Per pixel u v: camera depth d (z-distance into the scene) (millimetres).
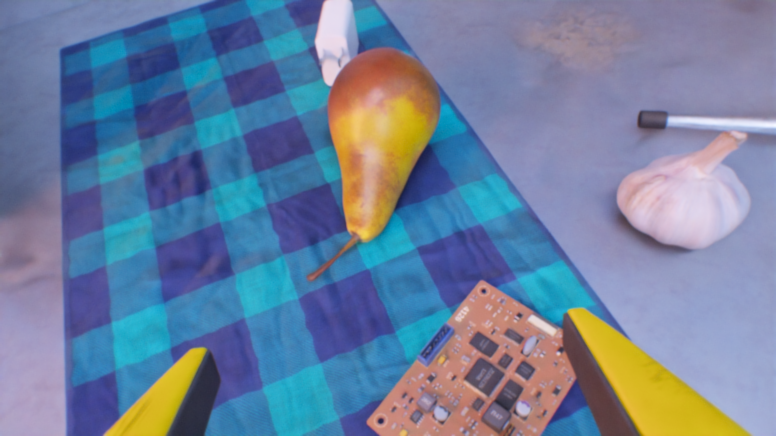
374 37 432
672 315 266
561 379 247
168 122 395
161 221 337
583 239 298
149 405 120
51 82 445
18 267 328
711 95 356
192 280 307
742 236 289
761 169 315
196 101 407
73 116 412
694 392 104
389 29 436
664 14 415
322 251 310
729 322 260
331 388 260
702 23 404
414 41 426
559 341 258
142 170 366
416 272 295
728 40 389
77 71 449
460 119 363
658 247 290
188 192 349
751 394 239
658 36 399
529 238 301
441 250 301
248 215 332
